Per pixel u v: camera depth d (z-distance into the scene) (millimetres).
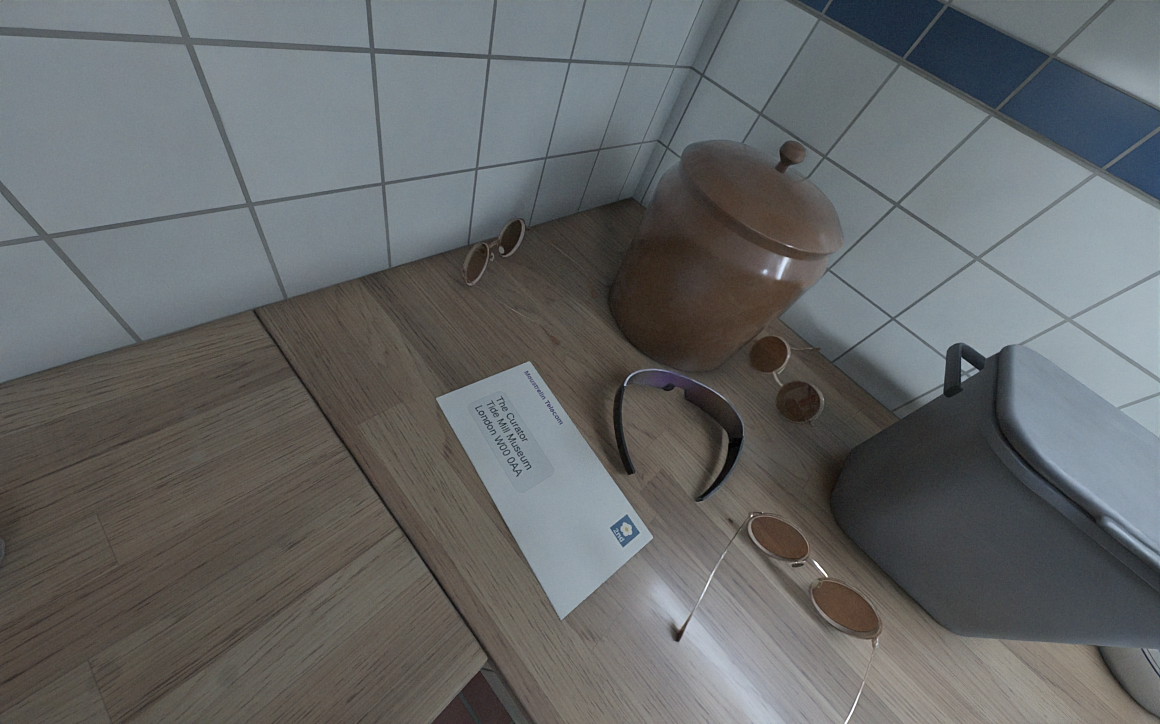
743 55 527
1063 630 322
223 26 230
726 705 301
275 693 233
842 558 412
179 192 271
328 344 374
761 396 523
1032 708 379
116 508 259
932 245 479
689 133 618
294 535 280
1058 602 315
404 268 460
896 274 516
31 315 264
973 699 366
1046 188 401
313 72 275
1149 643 287
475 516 325
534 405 403
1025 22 368
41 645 217
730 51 535
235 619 246
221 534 268
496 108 398
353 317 400
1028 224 420
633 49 471
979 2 380
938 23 402
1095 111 362
